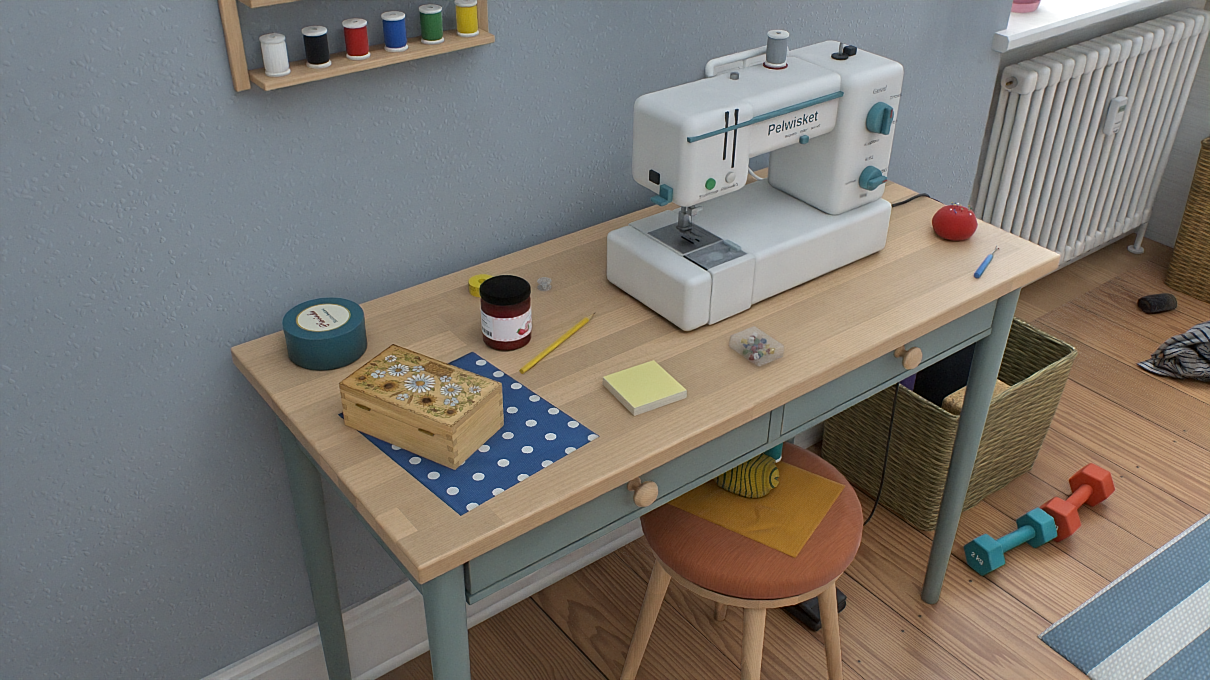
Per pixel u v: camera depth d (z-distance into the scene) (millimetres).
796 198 1606
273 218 1403
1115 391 2630
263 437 1545
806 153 1554
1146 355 2764
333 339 1348
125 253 1305
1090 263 3166
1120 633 1985
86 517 1430
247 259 1407
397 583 1843
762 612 1561
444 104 1485
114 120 1230
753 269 1466
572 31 1562
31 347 1286
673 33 1681
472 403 1214
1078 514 2260
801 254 1517
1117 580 2096
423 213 1543
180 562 1553
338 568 1747
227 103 1300
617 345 1426
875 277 1585
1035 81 2410
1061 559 2150
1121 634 1983
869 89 1471
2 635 1432
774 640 1968
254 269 1419
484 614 1994
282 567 1674
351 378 1252
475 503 1164
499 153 1578
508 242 1663
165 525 1510
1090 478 2255
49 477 1373
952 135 2277
